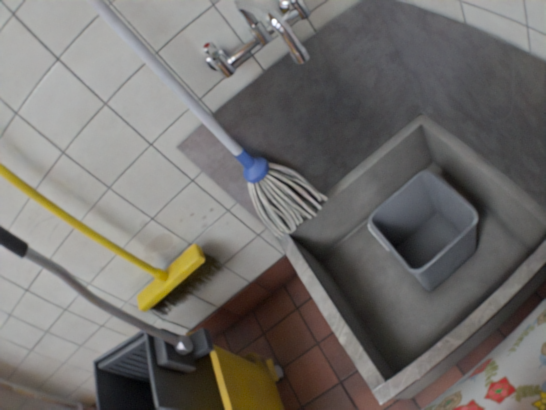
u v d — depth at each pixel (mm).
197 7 649
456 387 171
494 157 864
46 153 661
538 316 162
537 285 864
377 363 850
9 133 583
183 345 766
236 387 831
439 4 612
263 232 1133
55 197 731
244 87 816
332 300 958
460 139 989
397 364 955
